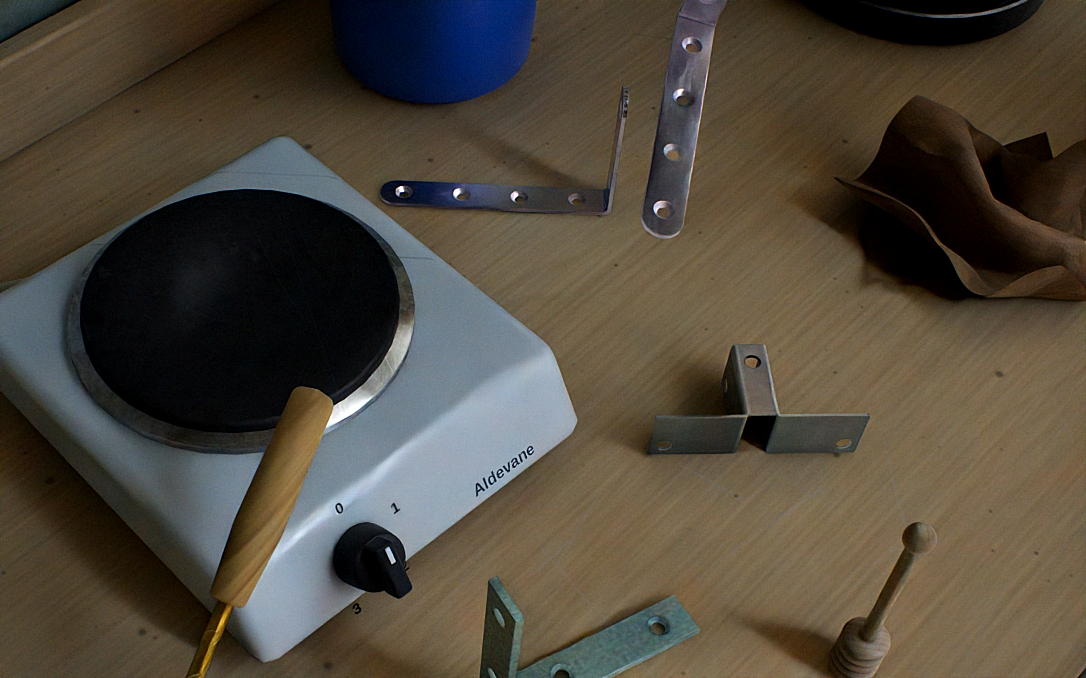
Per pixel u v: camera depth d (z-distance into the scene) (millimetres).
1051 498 672
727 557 647
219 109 814
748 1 887
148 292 638
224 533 579
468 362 635
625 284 744
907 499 669
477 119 815
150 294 637
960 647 623
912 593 639
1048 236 725
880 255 761
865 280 750
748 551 649
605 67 845
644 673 611
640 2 883
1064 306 744
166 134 800
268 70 835
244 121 808
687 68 636
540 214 772
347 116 814
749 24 873
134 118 807
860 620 600
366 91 827
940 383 711
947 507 667
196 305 638
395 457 605
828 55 858
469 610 627
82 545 641
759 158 803
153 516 587
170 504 586
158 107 813
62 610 621
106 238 674
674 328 727
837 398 703
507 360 637
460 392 625
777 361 716
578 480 670
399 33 777
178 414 599
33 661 606
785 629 626
